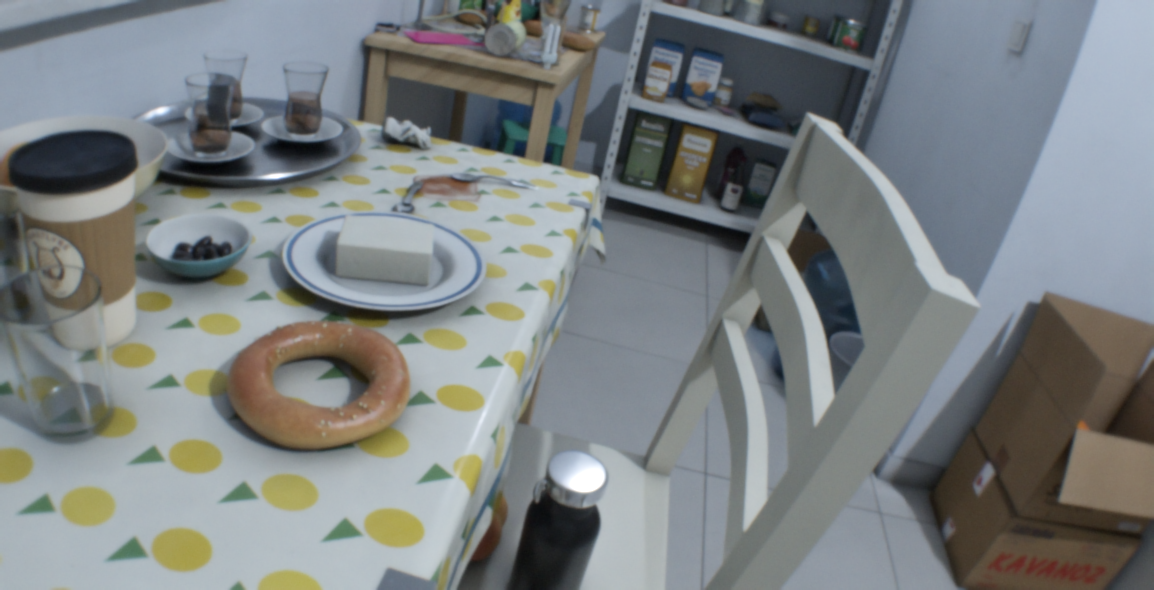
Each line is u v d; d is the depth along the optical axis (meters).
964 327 0.358
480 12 1.990
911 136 2.057
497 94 1.628
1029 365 1.361
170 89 0.976
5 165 0.558
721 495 1.545
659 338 2.098
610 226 2.763
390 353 0.497
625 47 2.877
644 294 2.322
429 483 0.433
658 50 2.673
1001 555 1.314
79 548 0.324
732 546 0.523
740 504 0.548
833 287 2.139
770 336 2.235
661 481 0.900
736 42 2.781
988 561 1.326
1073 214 1.305
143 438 0.407
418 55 1.618
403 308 0.572
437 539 0.395
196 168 0.766
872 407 0.390
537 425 1.648
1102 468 1.141
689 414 0.861
